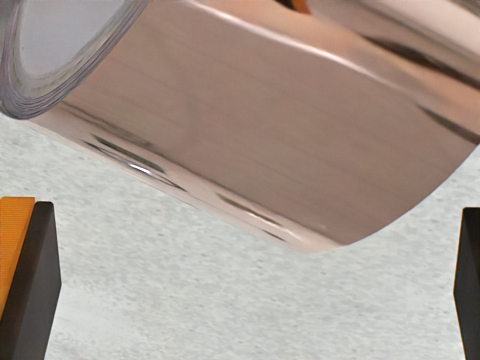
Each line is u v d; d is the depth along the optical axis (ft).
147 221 1.405
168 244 1.448
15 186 1.427
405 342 1.511
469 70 0.498
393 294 1.389
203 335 1.704
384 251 1.294
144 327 1.746
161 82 0.505
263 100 0.505
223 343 1.710
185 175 0.561
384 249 1.290
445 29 0.490
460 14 0.489
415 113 0.505
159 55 0.494
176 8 0.479
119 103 0.521
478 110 0.506
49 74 0.569
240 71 0.496
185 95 0.509
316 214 0.558
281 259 1.391
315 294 1.455
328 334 1.562
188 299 1.593
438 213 1.183
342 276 1.385
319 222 0.564
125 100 0.518
